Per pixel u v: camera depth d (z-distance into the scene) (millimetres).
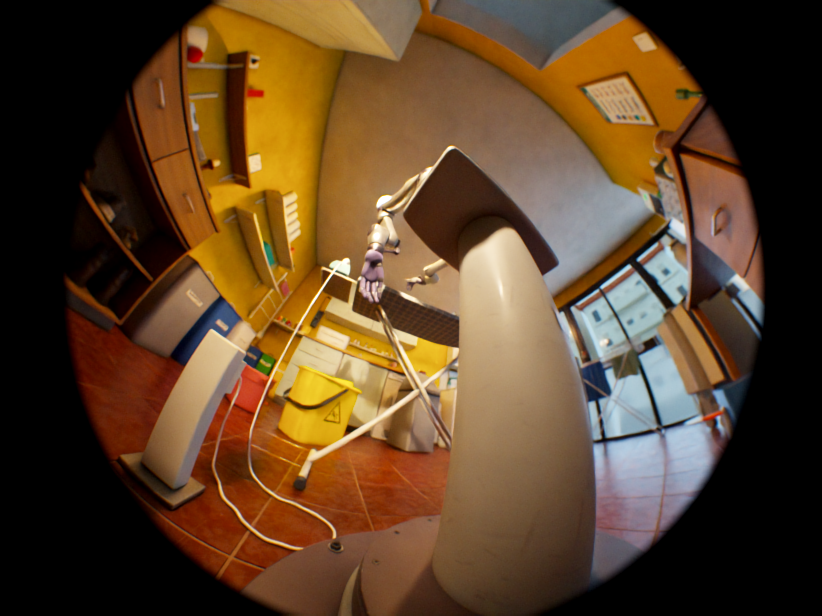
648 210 1038
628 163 636
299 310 2502
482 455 106
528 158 1312
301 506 178
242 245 1158
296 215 1529
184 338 559
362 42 464
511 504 63
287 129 951
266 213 1304
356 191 1975
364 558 51
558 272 2237
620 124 413
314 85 828
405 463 806
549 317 170
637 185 722
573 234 1742
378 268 588
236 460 212
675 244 322
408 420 1360
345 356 1903
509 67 666
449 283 2906
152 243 322
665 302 830
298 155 1288
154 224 320
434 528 114
